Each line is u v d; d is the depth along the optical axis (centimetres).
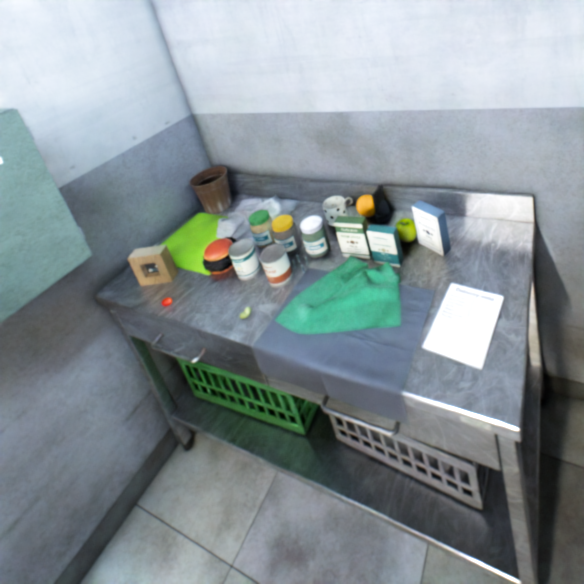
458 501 117.2
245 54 157.0
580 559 117.1
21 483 120.9
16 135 106.3
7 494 117.8
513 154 127.9
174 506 148.1
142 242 158.2
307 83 150.1
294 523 136.7
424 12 122.6
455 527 112.3
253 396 144.4
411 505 118.4
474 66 122.6
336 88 145.8
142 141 160.6
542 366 155.4
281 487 146.8
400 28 127.6
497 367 89.8
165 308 126.6
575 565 116.2
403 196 147.9
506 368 89.2
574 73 111.9
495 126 126.9
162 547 138.0
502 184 133.3
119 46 154.0
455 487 119.0
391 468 127.6
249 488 148.4
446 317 104.0
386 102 139.6
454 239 131.0
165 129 170.2
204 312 122.0
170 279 137.7
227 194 175.6
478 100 126.1
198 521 142.5
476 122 128.9
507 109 123.3
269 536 135.0
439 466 115.2
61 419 130.8
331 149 157.1
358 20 132.4
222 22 155.8
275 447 139.7
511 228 130.4
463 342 96.6
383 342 101.1
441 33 122.9
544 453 141.1
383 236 122.2
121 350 148.7
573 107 115.3
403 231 131.1
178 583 128.8
